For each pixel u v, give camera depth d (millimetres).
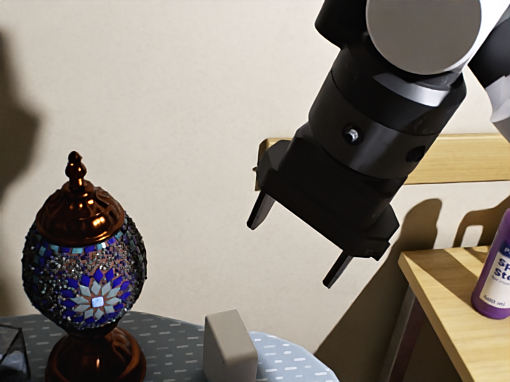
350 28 402
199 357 720
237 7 735
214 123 822
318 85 817
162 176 856
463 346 848
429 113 387
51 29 710
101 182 843
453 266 984
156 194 872
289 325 1088
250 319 1060
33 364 693
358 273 1043
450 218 1007
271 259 987
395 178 458
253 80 795
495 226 1037
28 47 717
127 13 715
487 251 1022
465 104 879
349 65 395
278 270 1004
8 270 902
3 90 742
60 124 781
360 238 464
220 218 918
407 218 989
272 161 487
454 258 1000
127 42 735
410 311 1026
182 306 1012
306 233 968
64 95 760
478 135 904
